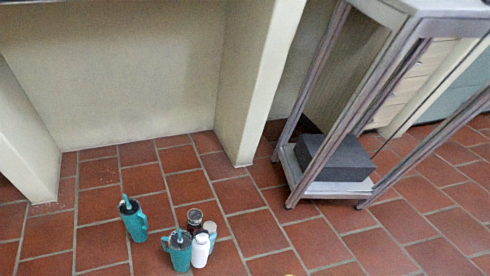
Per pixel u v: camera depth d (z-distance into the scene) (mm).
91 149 1455
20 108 1038
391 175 957
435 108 1425
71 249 1039
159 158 1408
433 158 1408
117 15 967
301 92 1012
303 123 1606
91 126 1349
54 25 942
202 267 986
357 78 1159
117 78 1169
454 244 1054
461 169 1350
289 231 1094
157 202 1199
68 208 1176
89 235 1080
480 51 1109
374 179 1301
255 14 851
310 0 1102
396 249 1038
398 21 546
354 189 1055
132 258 1011
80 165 1366
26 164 988
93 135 1400
